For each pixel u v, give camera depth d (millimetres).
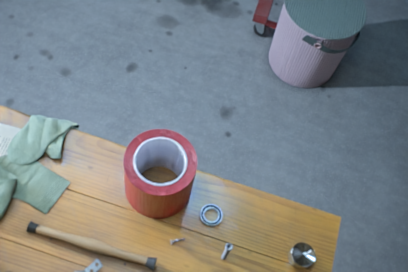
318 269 827
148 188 756
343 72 2170
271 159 1922
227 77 2089
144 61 2082
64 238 791
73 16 2157
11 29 2087
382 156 1984
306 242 848
